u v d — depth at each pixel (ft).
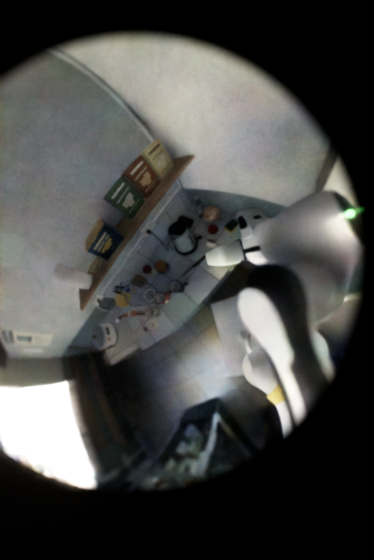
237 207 1.407
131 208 1.469
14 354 2.303
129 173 1.147
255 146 0.401
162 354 3.713
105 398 2.963
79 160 1.044
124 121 0.884
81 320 3.135
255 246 0.387
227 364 0.984
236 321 1.216
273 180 0.514
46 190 1.057
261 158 0.452
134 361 4.417
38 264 1.552
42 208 1.160
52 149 0.768
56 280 1.394
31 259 1.431
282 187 0.462
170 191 2.068
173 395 2.420
